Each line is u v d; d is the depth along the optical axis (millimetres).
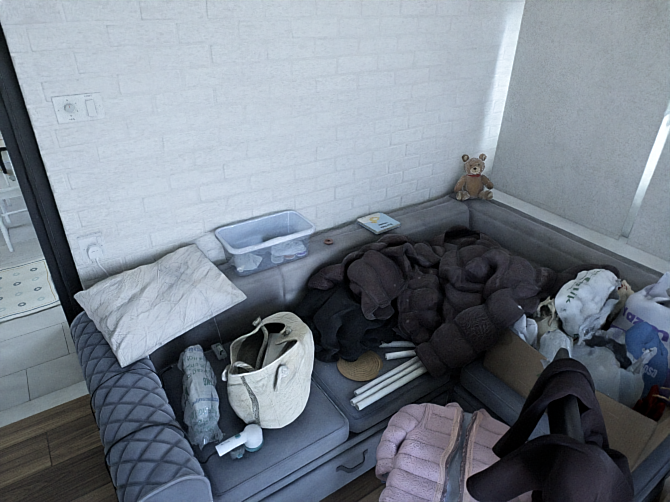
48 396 2123
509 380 1687
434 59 2262
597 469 921
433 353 1728
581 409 1183
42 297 2781
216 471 1388
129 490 1161
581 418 1112
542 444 1010
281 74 1841
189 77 1646
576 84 2281
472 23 2300
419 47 2177
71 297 1925
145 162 1688
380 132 2272
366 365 1772
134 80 1548
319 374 1755
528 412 1138
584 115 2291
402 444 1402
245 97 1798
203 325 1849
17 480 1764
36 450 1882
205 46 1630
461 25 2265
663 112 1999
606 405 1362
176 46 1578
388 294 1896
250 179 1971
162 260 1760
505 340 1641
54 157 1512
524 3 2448
